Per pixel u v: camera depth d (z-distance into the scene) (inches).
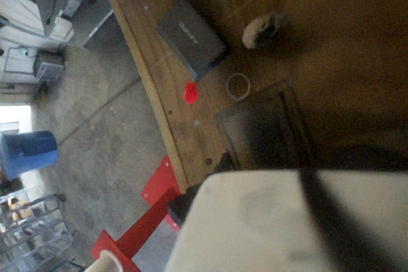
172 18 6.60
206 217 2.97
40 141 74.65
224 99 7.09
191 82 7.58
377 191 2.06
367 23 4.47
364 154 3.22
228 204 2.95
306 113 5.16
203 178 8.59
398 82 4.41
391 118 4.52
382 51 4.43
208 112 7.74
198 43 6.23
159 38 8.35
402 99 4.43
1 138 60.90
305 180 2.40
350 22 4.56
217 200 3.23
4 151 59.35
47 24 37.98
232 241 2.16
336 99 4.79
